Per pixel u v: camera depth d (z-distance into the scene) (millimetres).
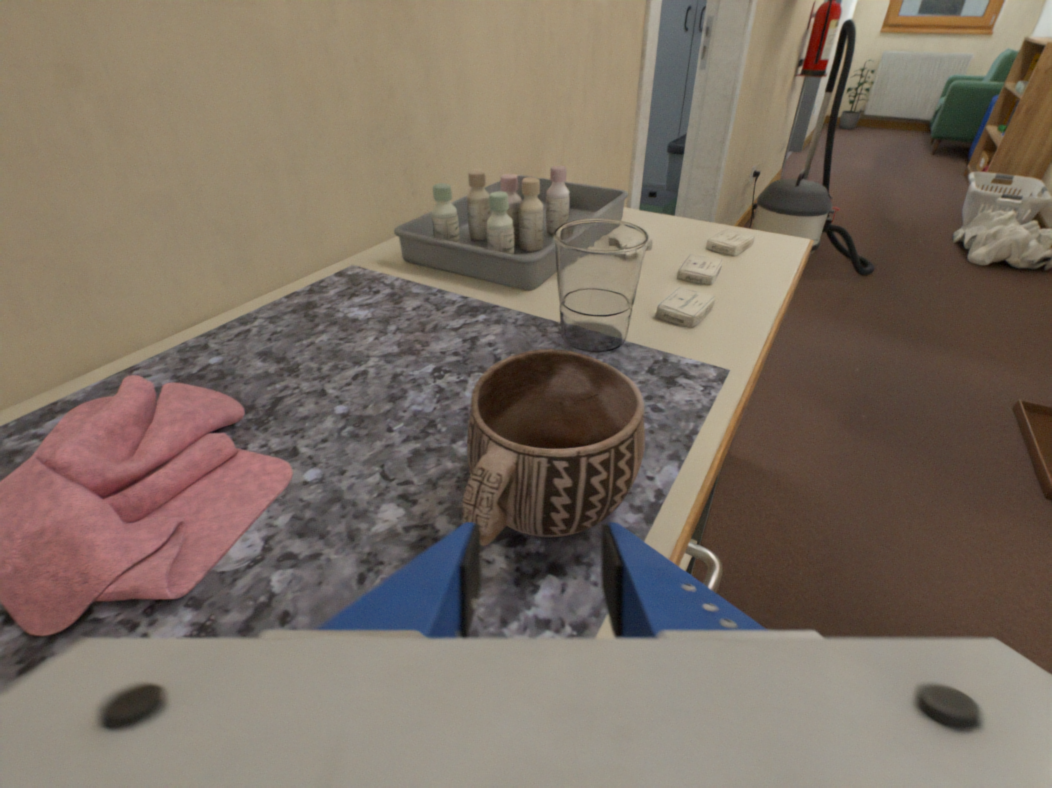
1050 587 1250
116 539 283
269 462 362
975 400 1846
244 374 452
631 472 296
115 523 292
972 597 1228
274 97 539
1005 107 4004
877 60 5786
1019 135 3410
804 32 3261
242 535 315
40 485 289
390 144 688
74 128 411
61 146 407
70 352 451
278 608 277
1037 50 3779
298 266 621
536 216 648
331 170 622
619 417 349
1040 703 64
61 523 280
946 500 1470
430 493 343
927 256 2916
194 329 518
